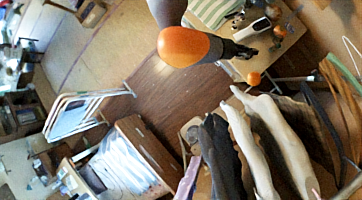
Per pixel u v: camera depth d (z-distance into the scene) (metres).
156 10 0.446
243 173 1.018
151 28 1.685
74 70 2.091
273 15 0.639
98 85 1.995
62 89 2.224
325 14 0.458
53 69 2.240
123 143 1.372
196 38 0.426
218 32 0.782
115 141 1.384
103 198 1.802
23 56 1.913
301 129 0.435
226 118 1.287
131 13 1.721
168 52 0.420
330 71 0.254
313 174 0.245
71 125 1.256
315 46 0.699
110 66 1.902
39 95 2.466
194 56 0.442
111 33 1.833
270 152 0.589
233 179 0.464
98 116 2.070
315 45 0.693
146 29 1.703
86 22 1.697
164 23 0.498
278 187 0.646
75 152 2.350
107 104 1.995
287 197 0.546
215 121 0.791
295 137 0.278
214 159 0.367
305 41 0.764
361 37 0.331
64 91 2.215
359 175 0.154
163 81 1.742
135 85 1.842
